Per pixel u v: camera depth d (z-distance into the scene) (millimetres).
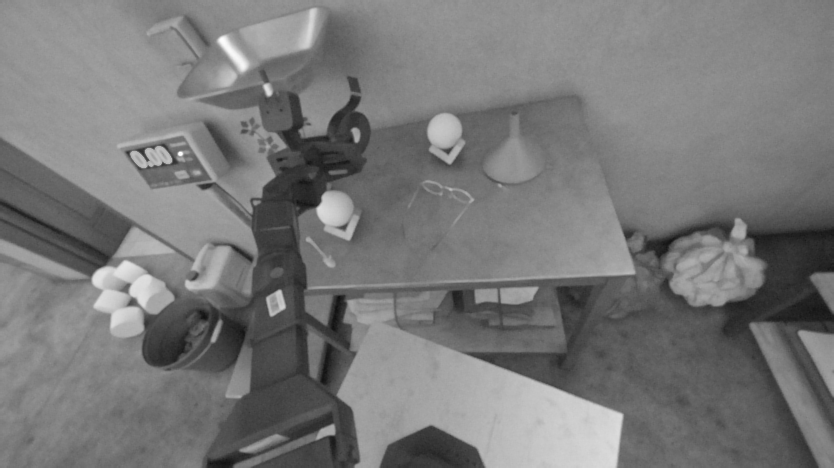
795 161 957
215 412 1422
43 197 1879
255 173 1167
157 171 984
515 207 693
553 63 772
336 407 221
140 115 987
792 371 909
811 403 865
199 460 1329
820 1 636
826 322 948
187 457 1348
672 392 1065
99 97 944
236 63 688
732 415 999
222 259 1545
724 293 1084
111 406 1571
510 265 625
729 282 1049
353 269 712
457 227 703
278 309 296
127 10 741
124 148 948
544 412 559
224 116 968
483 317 1075
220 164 992
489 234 674
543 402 567
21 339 1984
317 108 922
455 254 669
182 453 1362
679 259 1128
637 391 1090
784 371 913
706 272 1061
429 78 825
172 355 1456
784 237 1229
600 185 670
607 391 1110
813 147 913
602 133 924
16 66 880
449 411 596
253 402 239
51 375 1770
